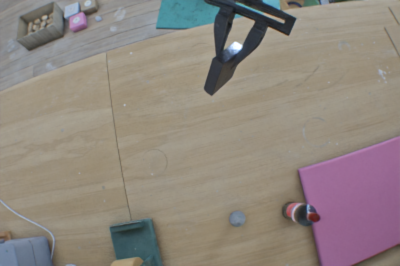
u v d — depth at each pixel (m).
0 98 0.650
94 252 0.526
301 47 0.600
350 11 0.617
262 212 0.518
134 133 0.584
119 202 0.549
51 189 0.570
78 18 1.712
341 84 0.569
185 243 0.517
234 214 0.477
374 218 0.475
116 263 0.422
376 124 0.537
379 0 0.620
